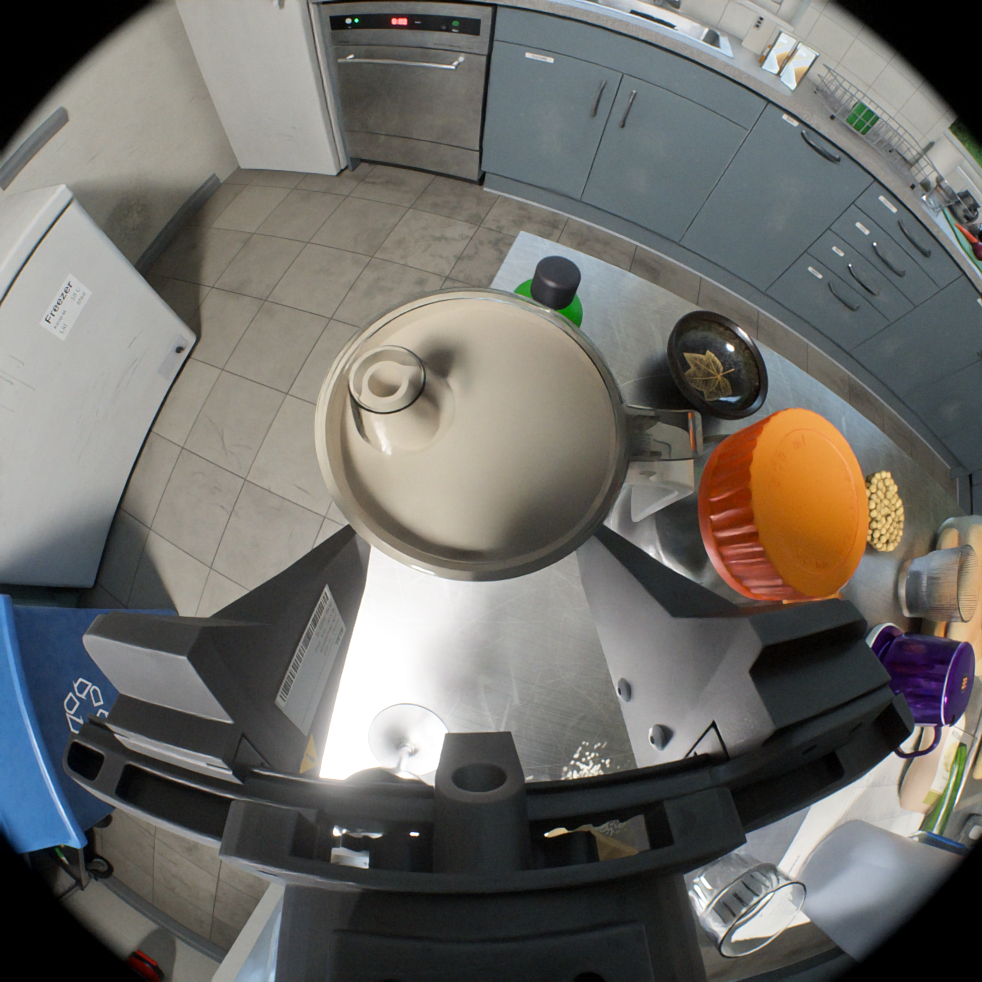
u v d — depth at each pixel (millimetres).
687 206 1119
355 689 256
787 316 1403
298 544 1133
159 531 1091
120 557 1055
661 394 317
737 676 53
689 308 339
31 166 437
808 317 1278
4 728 280
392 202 1404
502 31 694
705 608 75
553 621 277
